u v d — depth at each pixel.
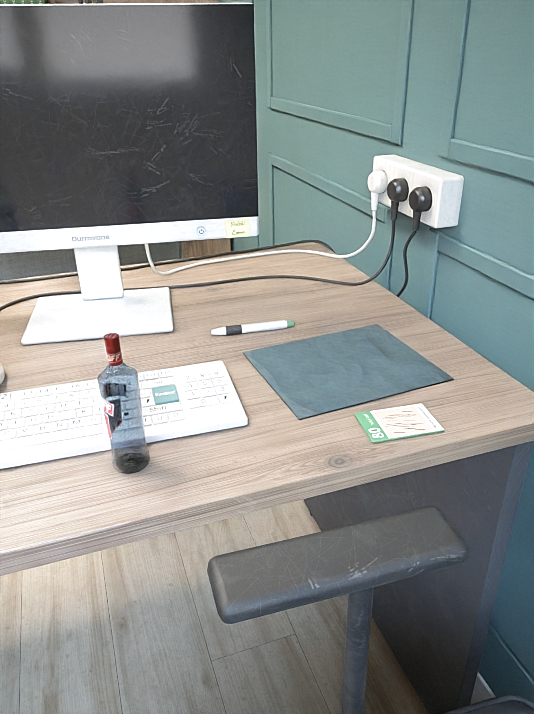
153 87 0.859
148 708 1.163
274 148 1.686
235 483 0.618
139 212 0.937
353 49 1.175
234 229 0.978
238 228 0.979
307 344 0.889
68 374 0.825
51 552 0.556
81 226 0.931
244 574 0.545
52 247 0.940
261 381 0.801
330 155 1.352
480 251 0.910
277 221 1.765
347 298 1.050
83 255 0.991
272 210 1.776
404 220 1.104
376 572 0.548
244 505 0.611
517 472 0.787
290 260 1.234
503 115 0.819
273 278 1.143
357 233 1.291
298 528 1.584
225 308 1.019
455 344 0.888
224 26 0.839
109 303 1.018
